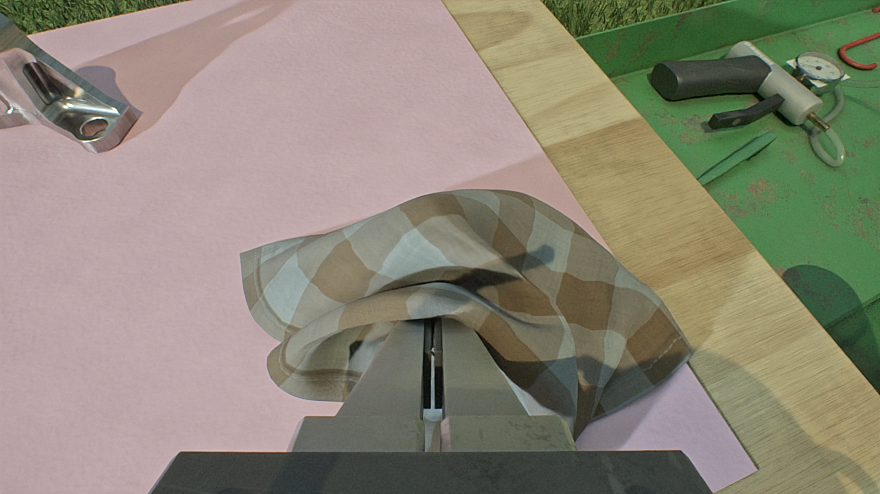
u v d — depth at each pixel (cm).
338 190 24.4
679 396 18.9
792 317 20.8
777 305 21.2
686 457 6.8
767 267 22.2
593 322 19.0
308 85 28.7
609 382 19.1
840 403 18.9
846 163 51.1
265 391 19.0
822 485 17.3
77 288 21.4
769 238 45.8
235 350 19.9
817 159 51.4
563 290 19.9
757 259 22.4
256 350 19.9
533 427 8.4
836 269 44.0
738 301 21.3
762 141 50.0
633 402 18.8
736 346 20.1
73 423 18.2
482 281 15.8
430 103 27.9
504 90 28.6
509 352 12.9
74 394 18.8
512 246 18.8
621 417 18.5
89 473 17.3
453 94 28.3
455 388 10.2
